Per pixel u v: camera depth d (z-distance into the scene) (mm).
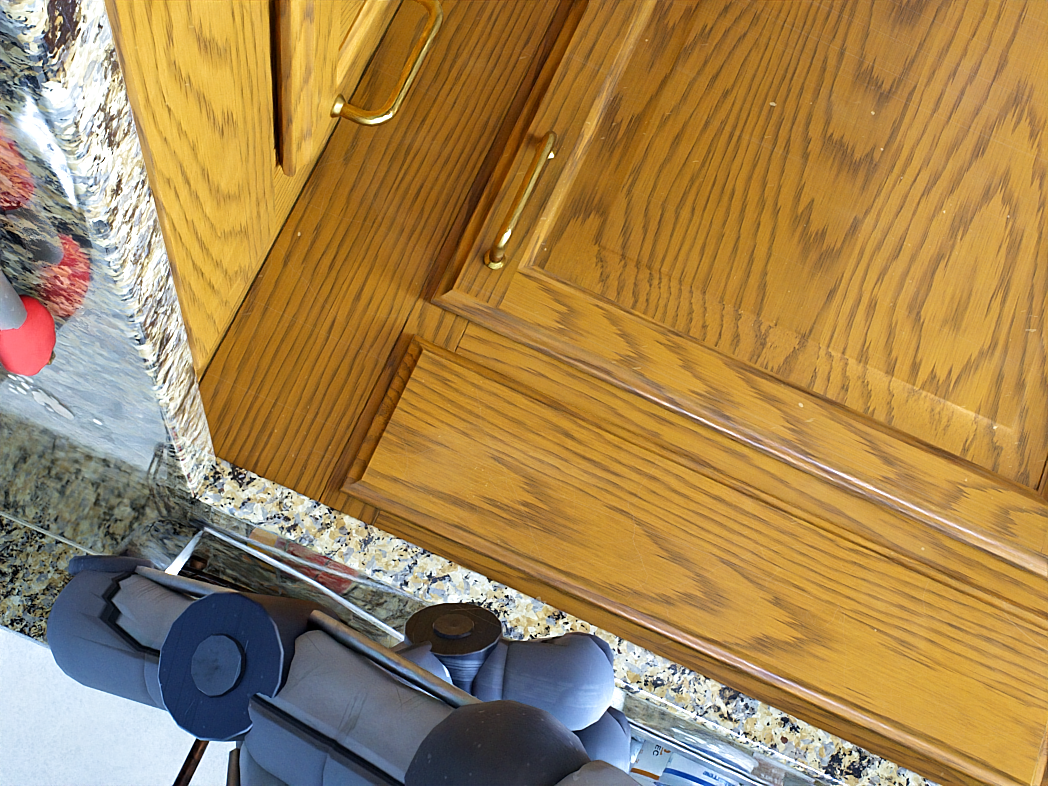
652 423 981
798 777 917
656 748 1171
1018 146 1067
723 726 887
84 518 1217
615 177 1013
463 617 200
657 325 986
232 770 178
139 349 587
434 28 882
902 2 1088
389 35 1036
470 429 939
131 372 631
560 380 980
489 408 945
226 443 931
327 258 979
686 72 1043
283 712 152
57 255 506
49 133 397
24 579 1446
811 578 945
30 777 1423
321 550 882
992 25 1094
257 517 881
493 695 193
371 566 882
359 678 155
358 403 953
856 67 1066
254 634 156
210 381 942
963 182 1051
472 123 1026
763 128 1039
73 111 386
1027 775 929
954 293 1024
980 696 939
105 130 417
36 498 1220
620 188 1008
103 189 439
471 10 1052
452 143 1019
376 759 148
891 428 992
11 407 843
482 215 990
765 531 950
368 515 932
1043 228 1050
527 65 1046
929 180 1047
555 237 998
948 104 1068
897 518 988
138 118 513
